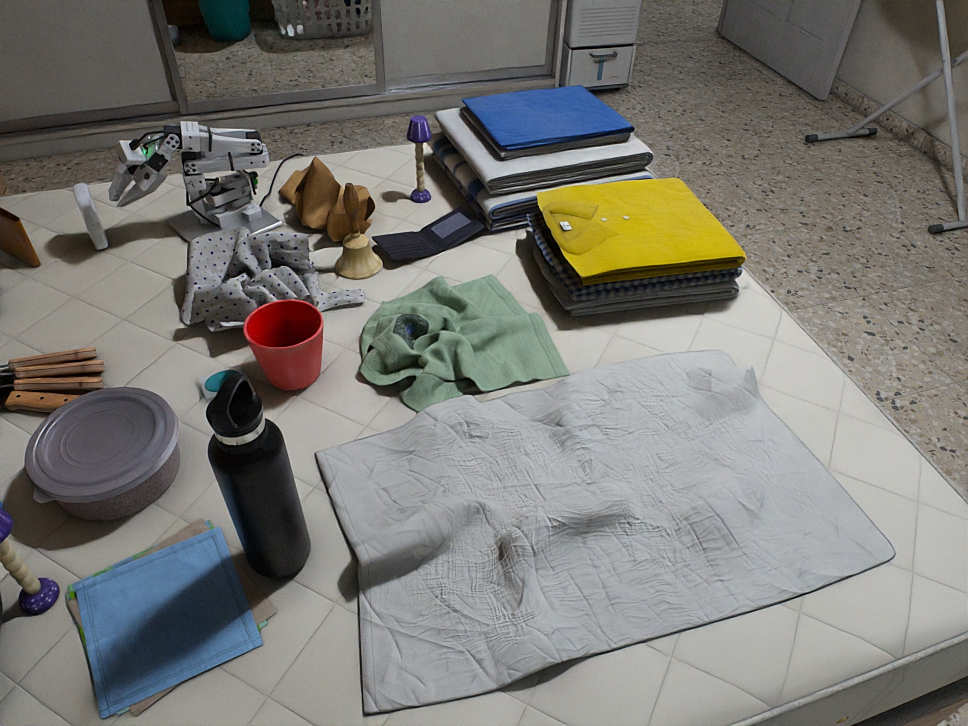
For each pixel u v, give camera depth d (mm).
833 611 782
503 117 1350
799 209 2548
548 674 723
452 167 1383
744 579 804
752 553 826
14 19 2364
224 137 1191
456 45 2925
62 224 1298
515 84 3072
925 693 891
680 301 1175
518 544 791
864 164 2836
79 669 706
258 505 687
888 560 830
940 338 2040
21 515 837
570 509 816
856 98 3227
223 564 796
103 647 719
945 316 2118
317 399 995
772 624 770
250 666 717
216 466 654
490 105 1389
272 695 697
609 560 818
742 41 3740
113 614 746
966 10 2634
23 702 679
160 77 2648
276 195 1393
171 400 983
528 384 1030
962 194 2473
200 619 747
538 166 1284
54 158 2653
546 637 727
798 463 933
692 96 3266
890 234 2450
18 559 710
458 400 956
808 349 1108
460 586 787
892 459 948
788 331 1139
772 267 2272
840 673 737
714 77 3454
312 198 1262
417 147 1321
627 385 1020
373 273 1206
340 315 1130
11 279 1172
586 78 3144
